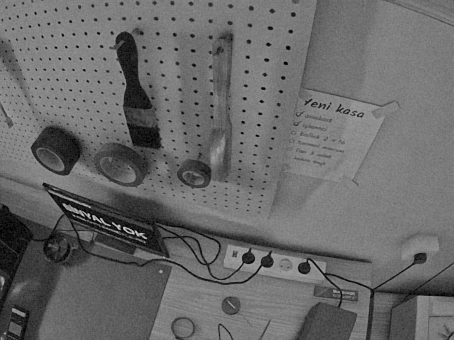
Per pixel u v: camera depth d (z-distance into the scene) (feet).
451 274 2.901
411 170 1.750
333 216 2.361
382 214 2.202
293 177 2.072
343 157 1.796
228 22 1.147
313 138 1.728
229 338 2.396
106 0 1.115
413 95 1.324
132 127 1.575
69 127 1.945
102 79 1.528
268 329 2.456
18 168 2.983
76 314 2.385
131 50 1.175
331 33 1.191
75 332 2.276
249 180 2.012
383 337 3.164
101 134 1.937
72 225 2.918
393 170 1.792
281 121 1.543
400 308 3.143
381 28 1.099
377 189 1.978
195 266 2.792
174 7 1.121
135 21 1.201
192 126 1.709
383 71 1.272
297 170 1.989
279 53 1.225
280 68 1.287
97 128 1.893
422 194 1.906
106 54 1.380
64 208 2.624
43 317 2.308
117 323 2.388
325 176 1.976
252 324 2.481
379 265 2.965
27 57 1.447
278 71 1.302
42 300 2.412
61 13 1.181
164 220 3.070
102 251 2.802
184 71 1.402
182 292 2.631
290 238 2.810
